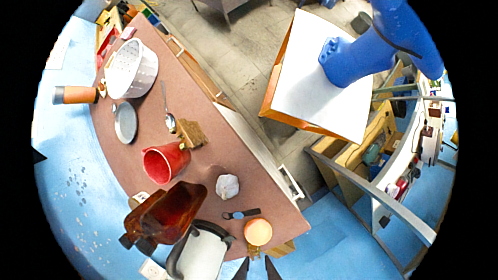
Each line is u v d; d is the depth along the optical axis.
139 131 0.283
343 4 0.703
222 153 0.279
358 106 0.342
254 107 1.124
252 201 0.298
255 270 0.579
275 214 0.303
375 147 0.559
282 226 0.312
